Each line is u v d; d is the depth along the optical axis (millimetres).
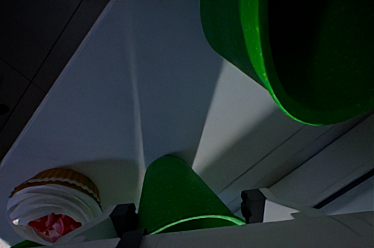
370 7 75
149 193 122
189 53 125
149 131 153
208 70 135
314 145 214
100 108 133
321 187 195
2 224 175
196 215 85
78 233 81
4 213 168
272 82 54
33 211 119
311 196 197
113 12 104
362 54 76
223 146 182
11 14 498
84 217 142
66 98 124
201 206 95
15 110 635
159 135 158
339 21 85
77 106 129
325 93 77
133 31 111
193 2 110
